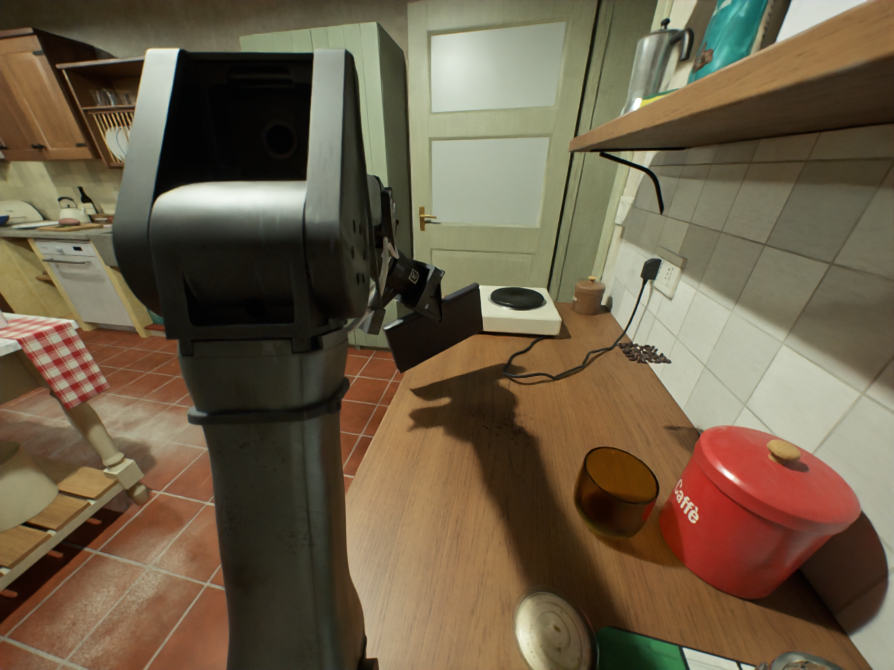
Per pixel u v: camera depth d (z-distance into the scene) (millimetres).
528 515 396
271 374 123
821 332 339
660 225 702
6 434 1740
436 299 543
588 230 1978
